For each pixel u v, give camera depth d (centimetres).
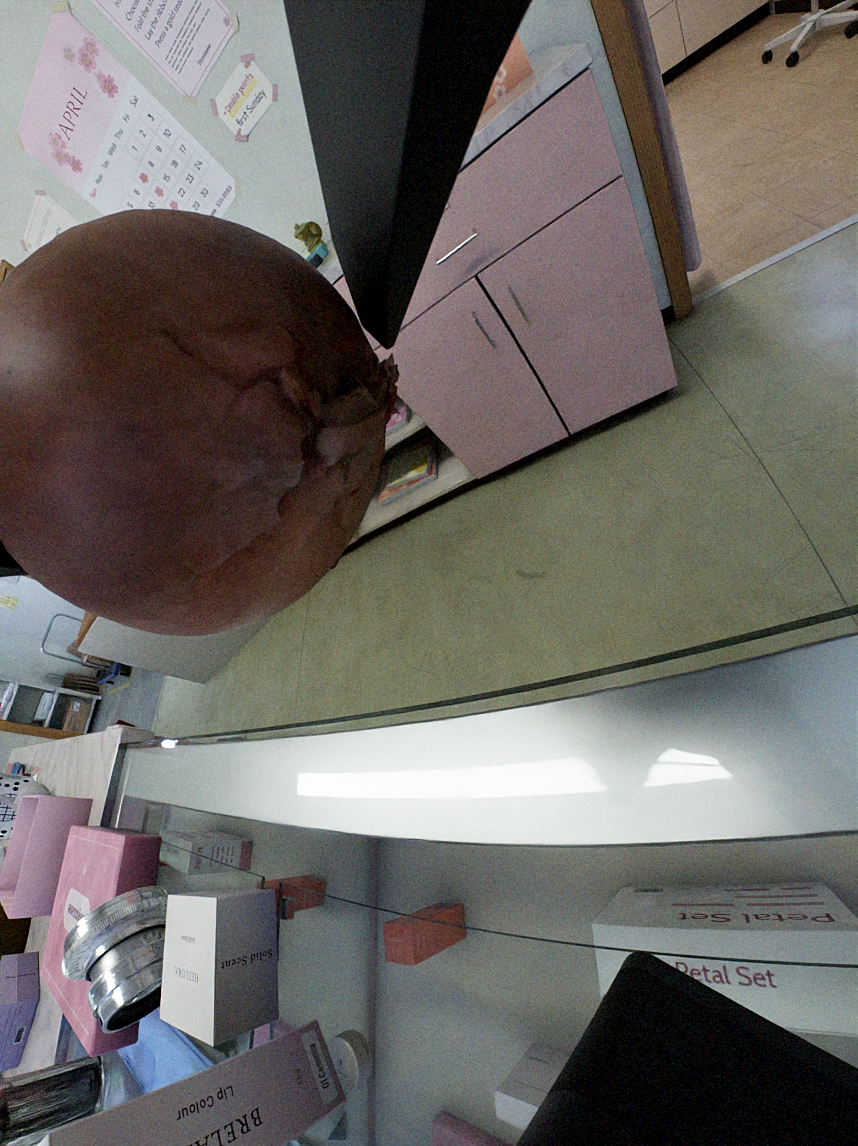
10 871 35.3
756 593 78.8
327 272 77.3
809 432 81.8
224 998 11.3
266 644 202.8
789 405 86.9
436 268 77.4
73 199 84.2
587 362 97.0
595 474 118.5
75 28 56.0
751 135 127.9
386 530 174.9
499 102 57.9
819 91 112.7
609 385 102.9
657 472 105.3
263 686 189.4
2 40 54.9
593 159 58.6
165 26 58.5
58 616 340.2
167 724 251.3
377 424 5.3
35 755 72.2
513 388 105.3
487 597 126.9
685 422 104.8
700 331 111.8
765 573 78.9
